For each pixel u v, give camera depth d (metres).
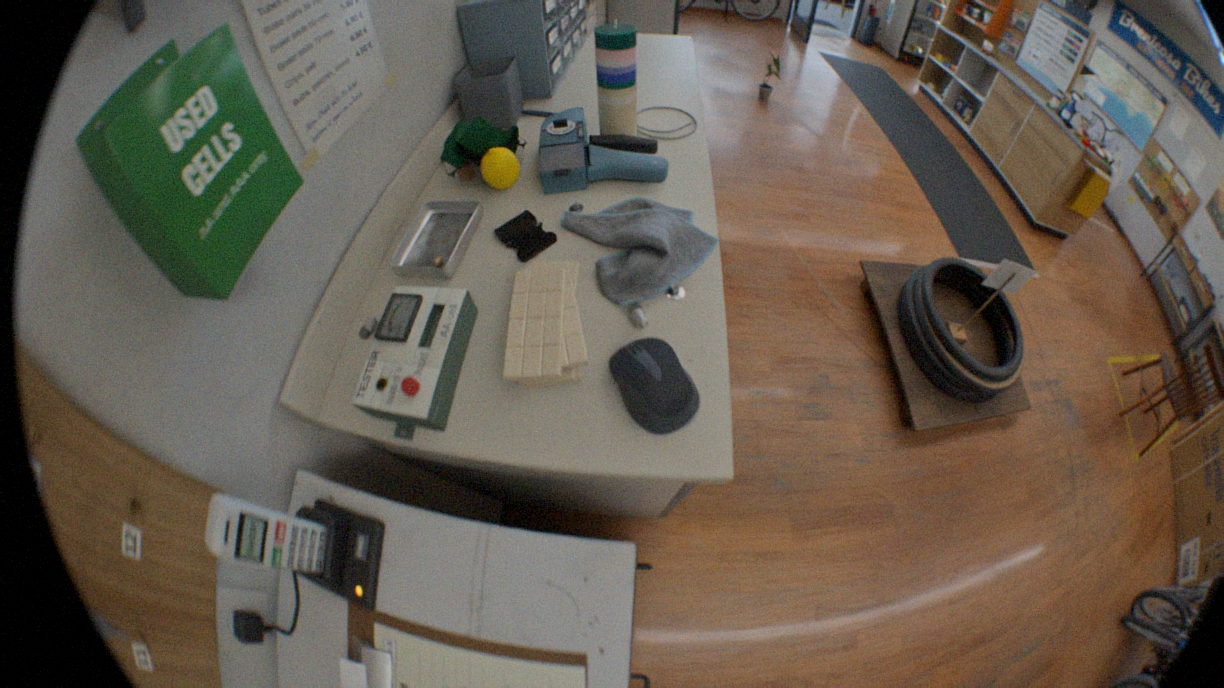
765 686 0.781
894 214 1.934
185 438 0.163
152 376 0.132
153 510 0.096
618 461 0.347
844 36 4.231
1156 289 1.802
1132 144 1.855
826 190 2.005
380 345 0.356
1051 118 1.569
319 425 0.356
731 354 1.424
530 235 0.489
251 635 0.146
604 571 0.290
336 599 0.238
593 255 0.485
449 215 0.522
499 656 0.235
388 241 0.487
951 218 1.967
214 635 0.102
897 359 1.304
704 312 0.441
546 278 0.424
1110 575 0.629
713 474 0.341
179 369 0.167
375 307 0.435
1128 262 2.074
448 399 0.361
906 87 3.280
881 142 2.411
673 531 1.078
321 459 0.366
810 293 1.591
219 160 0.145
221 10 0.120
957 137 2.714
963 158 2.480
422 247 0.487
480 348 0.408
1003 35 1.992
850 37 4.251
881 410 1.294
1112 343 1.457
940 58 2.834
